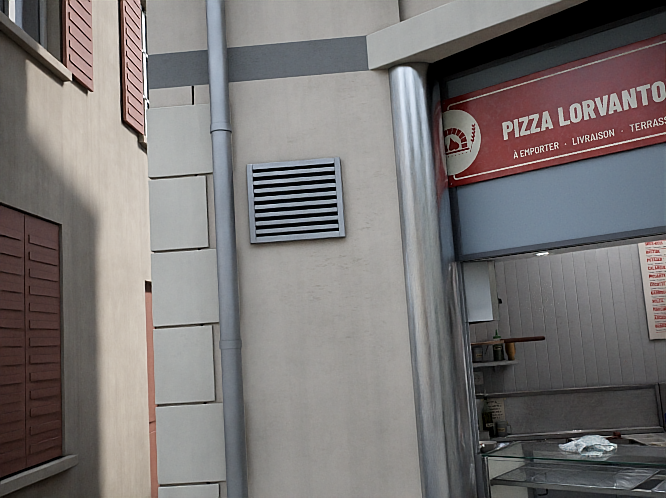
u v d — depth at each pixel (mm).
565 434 4459
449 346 2837
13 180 4355
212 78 2961
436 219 2903
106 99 6044
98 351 5474
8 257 4266
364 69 3051
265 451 2868
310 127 3033
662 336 4614
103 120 5938
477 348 4578
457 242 3097
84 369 5191
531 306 4703
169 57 3115
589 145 2740
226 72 2985
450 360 2829
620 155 2678
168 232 3000
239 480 2740
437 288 2859
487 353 4665
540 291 4712
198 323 2942
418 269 2879
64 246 5007
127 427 5969
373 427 2853
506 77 2996
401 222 2947
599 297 4683
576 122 2778
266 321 2936
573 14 2636
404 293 2915
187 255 2982
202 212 3002
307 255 2961
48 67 4932
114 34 6363
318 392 2885
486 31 2734
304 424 2872
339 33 3080
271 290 2952
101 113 5904
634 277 4686
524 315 4698
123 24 6503
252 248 2980
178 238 2994
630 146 2642
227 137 2935
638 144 2625
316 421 2870
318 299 2935
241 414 2787
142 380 6429
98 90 5875
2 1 4633
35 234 4630
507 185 2962
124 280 6156
